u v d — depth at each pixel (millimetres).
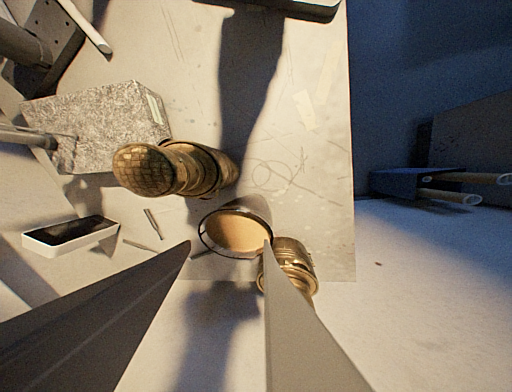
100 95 172
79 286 319
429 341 216
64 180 282
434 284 304
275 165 210
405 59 757
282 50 163
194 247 293
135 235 307
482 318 234
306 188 216
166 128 204
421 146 854
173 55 181
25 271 259
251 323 278
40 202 291
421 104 812
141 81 197
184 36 172
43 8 175
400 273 343
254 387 195
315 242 247
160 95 200
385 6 703
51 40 186
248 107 189
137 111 172
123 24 177
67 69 206
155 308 63
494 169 578
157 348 259
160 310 336
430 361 196
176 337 273
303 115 183
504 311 239
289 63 167
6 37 162
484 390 167
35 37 185
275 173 215
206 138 211
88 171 214
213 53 174
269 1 147
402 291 298
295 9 148
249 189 230
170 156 99
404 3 690
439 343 212
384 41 746
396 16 709
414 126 852
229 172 171
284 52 164
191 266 315
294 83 173
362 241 494
